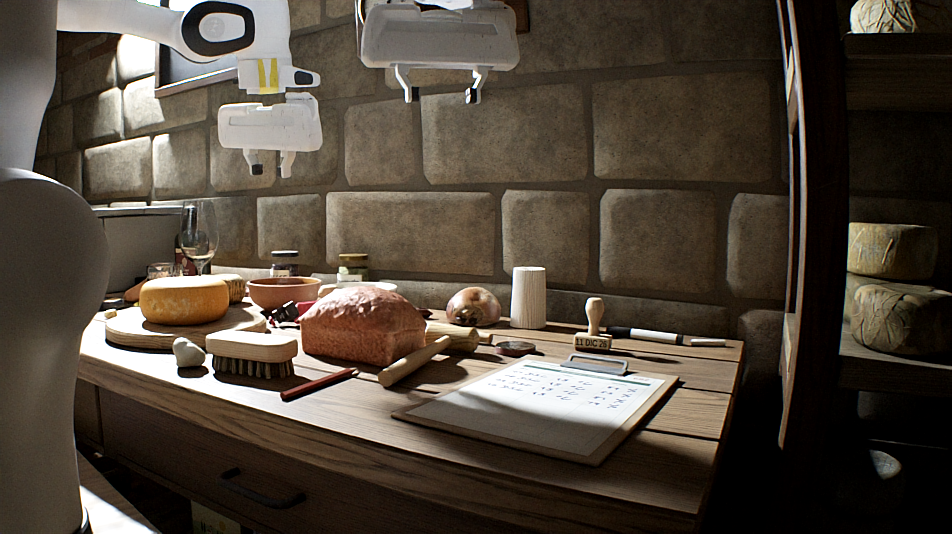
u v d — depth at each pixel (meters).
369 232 1.364
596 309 0.834
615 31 0.939
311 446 0.614
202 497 0.837
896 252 0.544
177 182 1.824
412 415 0.614
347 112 1.375
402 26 0.724
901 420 0.639
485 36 0.717
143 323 1.048
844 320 0.657
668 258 0.924
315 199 1.467
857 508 0.579
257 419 0.666
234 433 0.695
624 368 0.710
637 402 0.593
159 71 1.819
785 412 0.513
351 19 1.341
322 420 0.627
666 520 0.373
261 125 1.007
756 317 0.821
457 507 0.500
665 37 0.881
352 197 1.388
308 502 0.688
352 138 1.372
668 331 0.932
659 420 0.549
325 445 0.601
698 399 0.593
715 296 0.873
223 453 0.786
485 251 1.175
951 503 0.565
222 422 0.708
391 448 0.549
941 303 0.416
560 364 0.758
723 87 0.821
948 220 0.575
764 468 0.771
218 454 0.793
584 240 1.033
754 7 0.757
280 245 1.557
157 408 0.802
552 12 1.015
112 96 2.043
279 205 1.548
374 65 0.747
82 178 2.233
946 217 0.577
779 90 0.754
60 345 0.326
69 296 0.310
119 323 1.051
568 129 1.031
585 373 0.719
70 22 0.865
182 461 0.852
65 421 0.393
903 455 0.633
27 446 0.364
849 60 0.437
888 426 0.656
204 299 1.016
